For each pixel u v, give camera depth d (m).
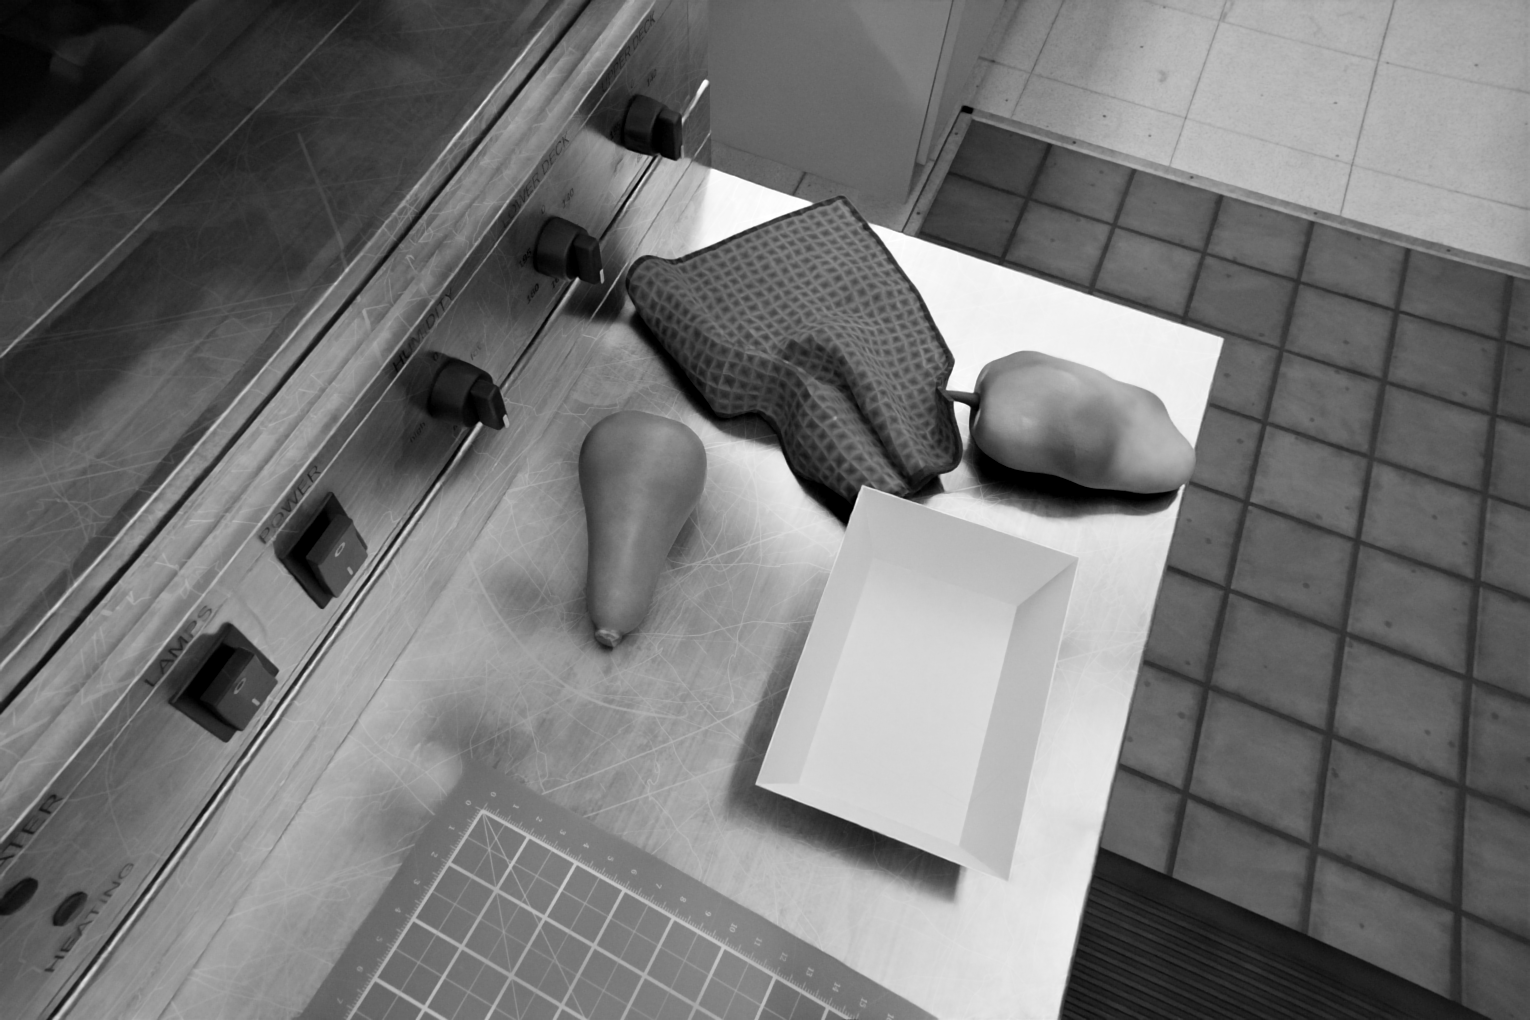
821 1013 0.469
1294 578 1.598
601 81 0.518
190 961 0.468
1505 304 1.881
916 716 0.539
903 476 0.605
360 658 0.504
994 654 0.557
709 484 0.601
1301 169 2.025
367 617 0.495
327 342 0.426
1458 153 2.057
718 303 0.664
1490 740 1.492
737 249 0.687
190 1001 0.466
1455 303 1.876
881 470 0.574
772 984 0.474
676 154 0.574
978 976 0.483
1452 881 1.398
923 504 0.601
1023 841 0.512
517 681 0.539
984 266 0.692
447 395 0.467
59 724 0.350
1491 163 2.046
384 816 0.505
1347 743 1.480
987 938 0.490
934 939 0.489
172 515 0.385
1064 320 0.672
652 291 0.634
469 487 0.545
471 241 0.461
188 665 0.383
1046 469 0.594
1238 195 1.984
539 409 0.593
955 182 1.976
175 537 0.386
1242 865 1.390
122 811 0.382
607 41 0.529
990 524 0.597
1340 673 1.530
